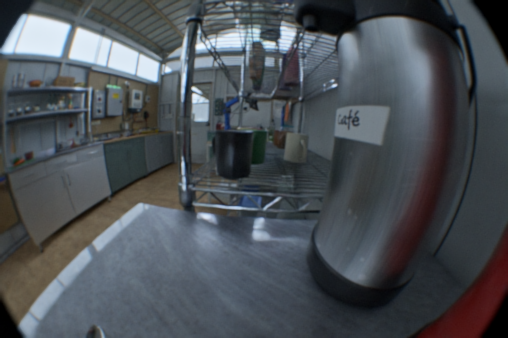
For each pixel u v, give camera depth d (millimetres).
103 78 1535
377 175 85
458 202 98
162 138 3212
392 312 75
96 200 1412
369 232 91
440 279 76
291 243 201
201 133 3799
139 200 1906
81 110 1172
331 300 112
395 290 79
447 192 51
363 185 96
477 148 60
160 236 189
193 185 278
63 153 855
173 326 79
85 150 1196
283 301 117
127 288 99
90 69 1190
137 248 157
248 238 209
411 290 88
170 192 2271
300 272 152
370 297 88
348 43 86
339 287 108
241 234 217
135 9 1212
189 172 268
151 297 101
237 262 165
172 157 3773
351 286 99
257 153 434
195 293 118
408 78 53
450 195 51
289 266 161
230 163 307
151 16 1618
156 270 134
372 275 88
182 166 258
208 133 3104
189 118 242
